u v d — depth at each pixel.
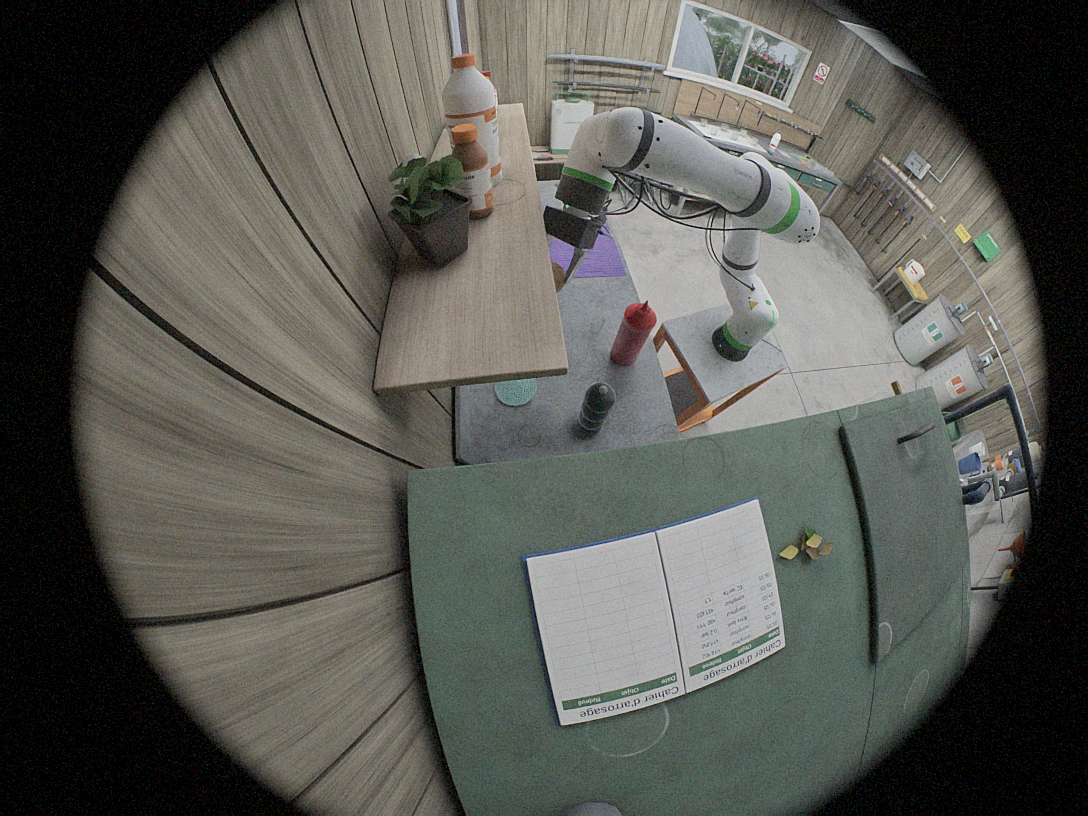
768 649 0.251
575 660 0.256
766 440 0.365
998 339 0.979
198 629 0.062
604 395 0.555
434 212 0.340
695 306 2.019
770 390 1.780
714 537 0.309
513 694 0.242
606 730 0.224
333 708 0.127
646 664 0.253
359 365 0.302
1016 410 0.192
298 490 0.184
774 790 0.144
